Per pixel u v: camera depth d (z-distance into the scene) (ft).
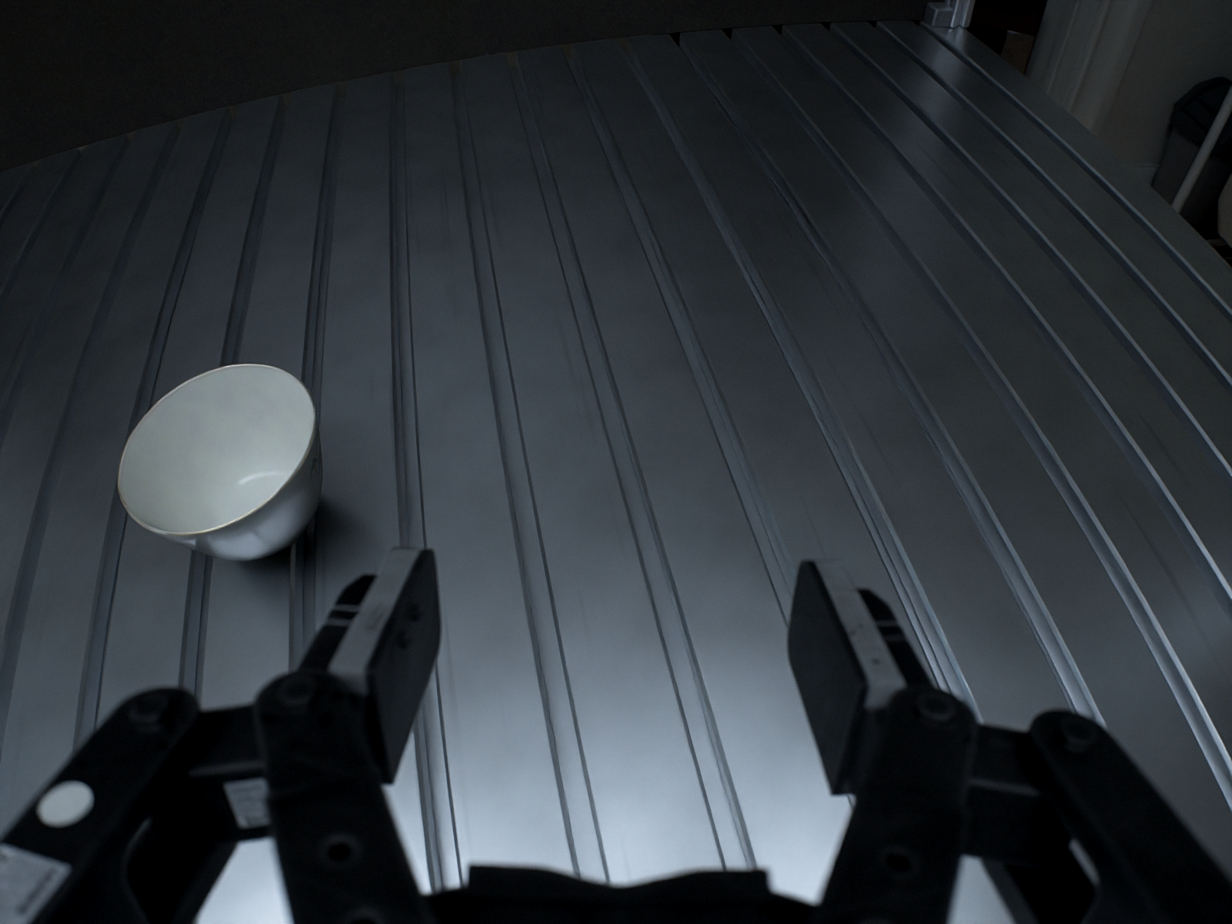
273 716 0.280
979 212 1.384
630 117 1.618
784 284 1.255
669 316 1.214
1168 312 1.222
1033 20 4.251
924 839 0.216
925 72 1.768
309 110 1.722
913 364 1.136
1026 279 1.260
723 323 1.200
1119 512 0.958
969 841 0.290
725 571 0.930
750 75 1.742
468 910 0.210
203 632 0.932
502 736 0.811
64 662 0.861
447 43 1.805
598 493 1.007
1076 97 4.305
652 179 1.459
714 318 1.207
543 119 1.625
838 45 1.861
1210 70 4.288
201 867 0.273
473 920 0.207
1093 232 1.375
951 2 1.938
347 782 0.232
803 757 0.786
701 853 0.729
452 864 0.760
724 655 0.863
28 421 1.124
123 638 0.884
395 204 1.494
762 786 0.769
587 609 0.904
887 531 0.969
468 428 1.082
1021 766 0.285
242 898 0.697
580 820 0.789
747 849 0.733
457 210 1.416
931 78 1.747
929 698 0.298
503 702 0.835
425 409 1.107
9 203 1.600
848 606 0.378
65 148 1.719
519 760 0.794
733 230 1.366
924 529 0.956
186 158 1.624
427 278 1.292
